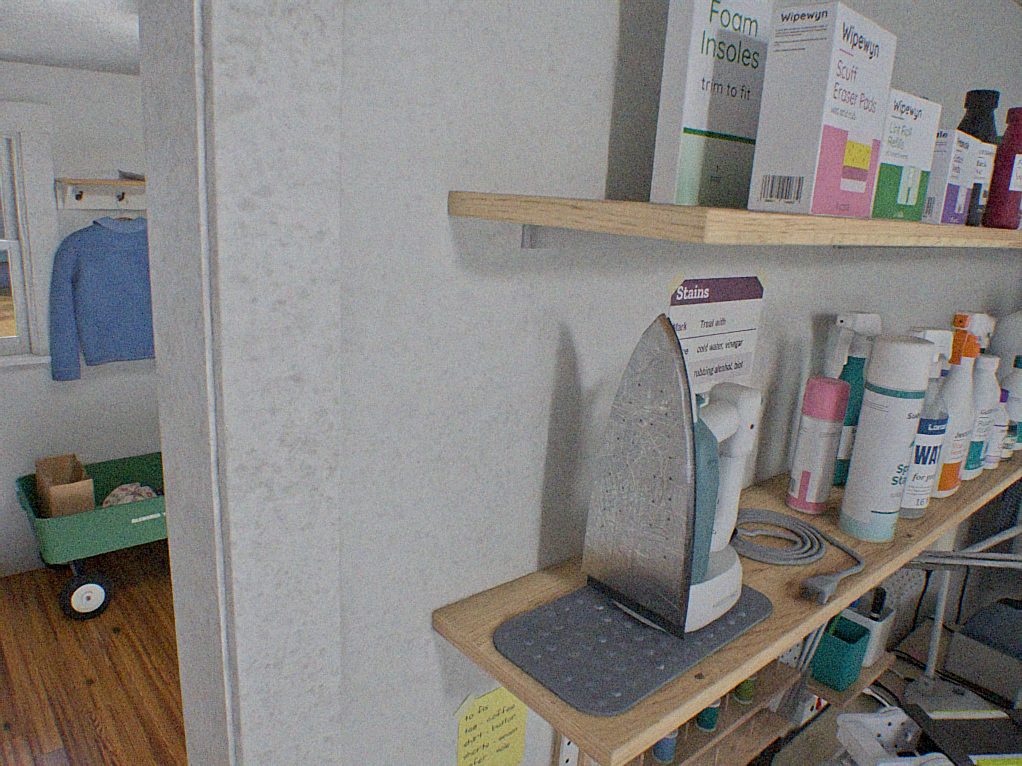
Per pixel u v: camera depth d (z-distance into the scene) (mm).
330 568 554
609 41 637
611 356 740
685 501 573
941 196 709
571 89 621
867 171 601
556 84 609
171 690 2554
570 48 610
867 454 832
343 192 507
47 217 2961
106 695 2500
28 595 3049
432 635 667
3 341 3016
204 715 592
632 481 612
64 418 3200
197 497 524
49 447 3186
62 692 2494
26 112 2822
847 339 966
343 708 618
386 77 507
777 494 974
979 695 1438
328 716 587
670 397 571
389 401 575
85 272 3017
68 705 2435
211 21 411
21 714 2373
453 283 588
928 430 883
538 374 677
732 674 596
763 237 431
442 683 691
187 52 432
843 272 1037
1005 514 1761
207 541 519
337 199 487
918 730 682
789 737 1352
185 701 636
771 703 1248
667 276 769
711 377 869
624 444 614
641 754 868
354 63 490
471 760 745
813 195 537
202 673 579
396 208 538
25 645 2725
